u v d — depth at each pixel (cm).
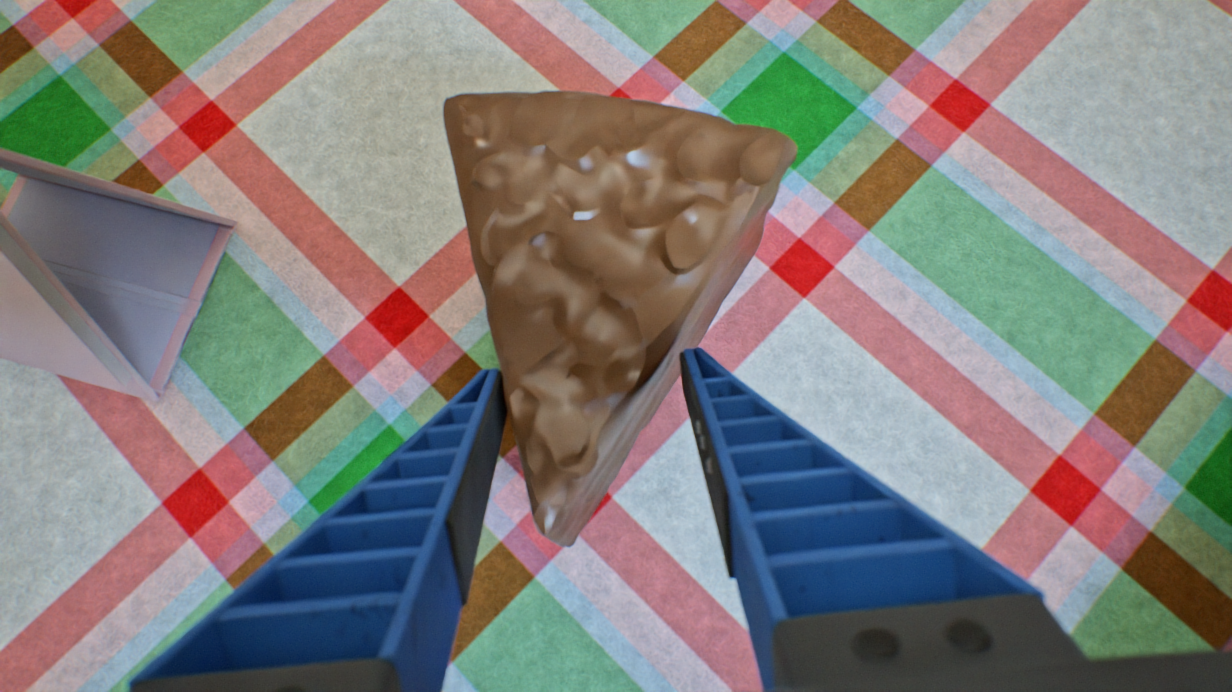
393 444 24.5
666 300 18.6
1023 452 23.8
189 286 25.9
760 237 23.9
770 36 28.1
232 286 26.1
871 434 24.1
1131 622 22.3
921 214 26.0
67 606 23.4
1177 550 22.8
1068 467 23.6
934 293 25.3
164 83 28.4
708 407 16.0
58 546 23.9
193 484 24.3
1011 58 27.6
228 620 10.8
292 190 27.0
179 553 23.7
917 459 23.8
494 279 18.7
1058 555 22.9
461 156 19.9
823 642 9.2
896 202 26.2
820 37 28.1
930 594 10.9
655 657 22.5
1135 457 23.6
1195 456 23.6
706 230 19.0
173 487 24.3
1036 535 23.1
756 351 24.9
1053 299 25.1
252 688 9.4
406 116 27.7
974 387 24.4
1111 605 22.5
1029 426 24.0
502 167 19.5
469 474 14.6
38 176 24.3
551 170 19.5
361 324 25.6
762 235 24.1
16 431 24.9
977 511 23.3
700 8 28.6
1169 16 27.9
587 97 20.0
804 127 27.1
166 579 23.5
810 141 26.9
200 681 9.6
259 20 29.0
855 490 13.0
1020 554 23.0
